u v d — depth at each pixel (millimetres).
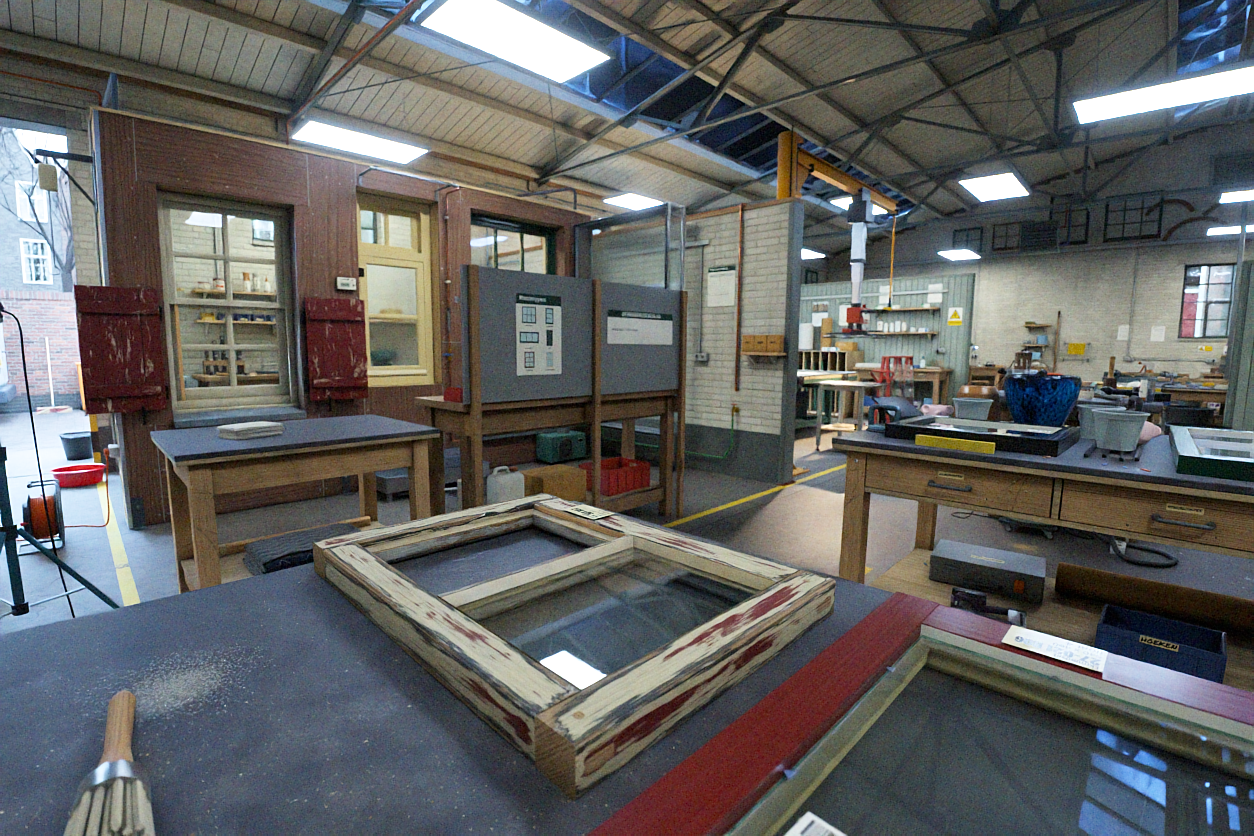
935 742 440
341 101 5966
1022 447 1723
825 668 471
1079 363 11506
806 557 3202
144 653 556
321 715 469
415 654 552
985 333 12688
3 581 2695
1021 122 8822
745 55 5729
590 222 5701
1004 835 350
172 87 5171
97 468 4678
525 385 2952
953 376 9146
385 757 422
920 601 597
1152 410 3029
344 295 4377
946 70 7082
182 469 2209
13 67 4417
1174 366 10445
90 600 2526
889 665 495
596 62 3962
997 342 12536
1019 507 1669
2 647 554
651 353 3627
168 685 503
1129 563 3075
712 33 5822
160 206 3630
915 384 9573
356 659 557
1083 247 11287
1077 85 7856
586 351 3231
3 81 4386
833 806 378
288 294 4236
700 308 5373
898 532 3644
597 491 3353
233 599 684
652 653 495
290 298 4248
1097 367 11298
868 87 7253
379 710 478
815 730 396
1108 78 7757
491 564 813
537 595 683
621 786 397
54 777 385
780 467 4925
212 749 423
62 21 4313
